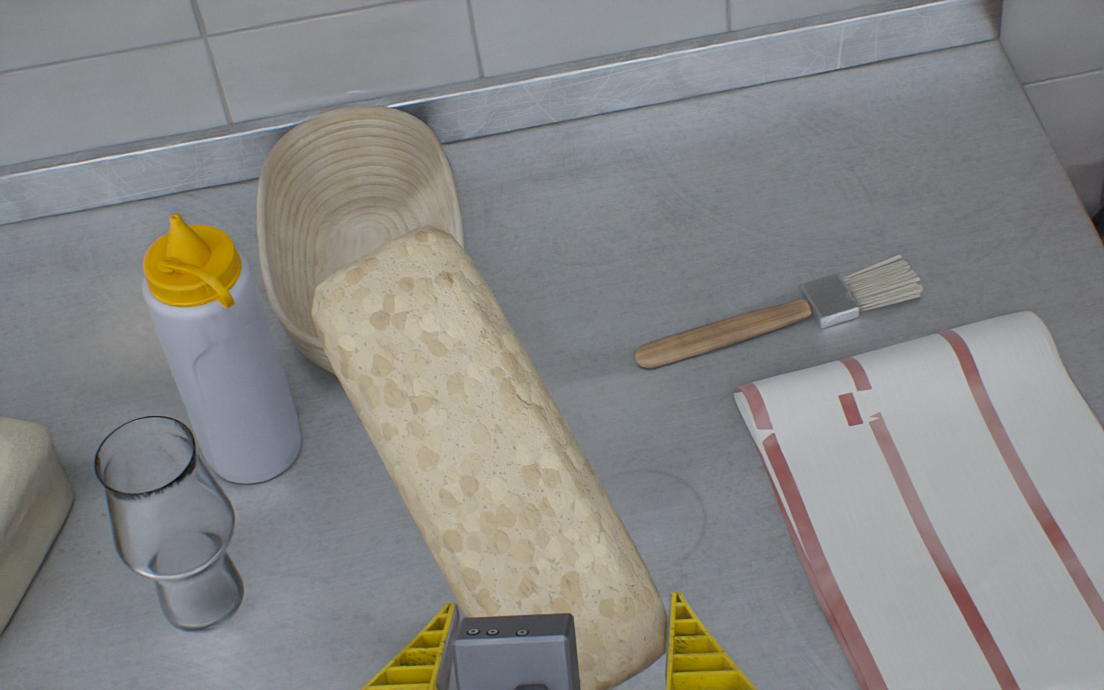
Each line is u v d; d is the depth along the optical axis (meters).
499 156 1.578
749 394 1.349
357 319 0.855
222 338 1.261
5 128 1.530
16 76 1.497
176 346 1.268
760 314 1.420
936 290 1.431
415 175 1.527
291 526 1.345
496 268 1.492
